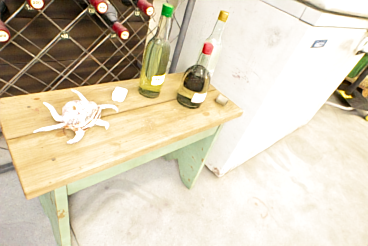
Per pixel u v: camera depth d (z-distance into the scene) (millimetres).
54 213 549
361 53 1270
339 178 1384
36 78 879
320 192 1244
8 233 710
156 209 906
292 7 659
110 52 1008
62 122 491
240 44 813
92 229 786
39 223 755
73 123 498
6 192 798
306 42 669
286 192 1173
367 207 1260
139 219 857
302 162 1401
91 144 495
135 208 885
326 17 643
